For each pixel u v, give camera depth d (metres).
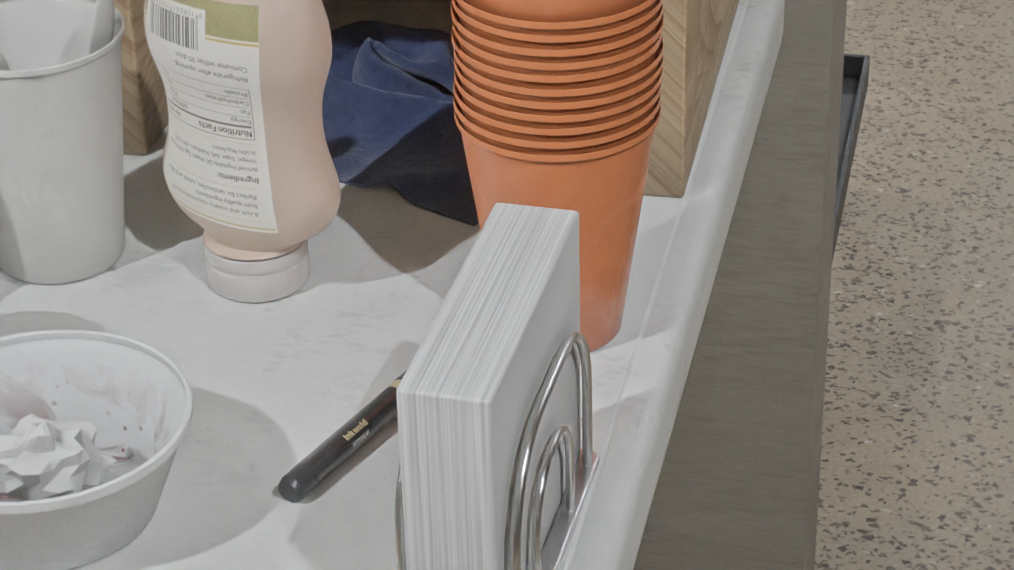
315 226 1.141
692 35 1.224
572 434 1.026
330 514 1.021
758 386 1.742
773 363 1.729
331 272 1.196
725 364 1.739
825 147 1.627
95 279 1.197
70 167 1.154
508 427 0.900
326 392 1.103
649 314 1.156
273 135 1.114
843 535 2.193
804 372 1.727
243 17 1.081
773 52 1.452
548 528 0.997
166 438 1.029
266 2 1.079
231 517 1.021
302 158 1.124
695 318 1.182
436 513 0.900
